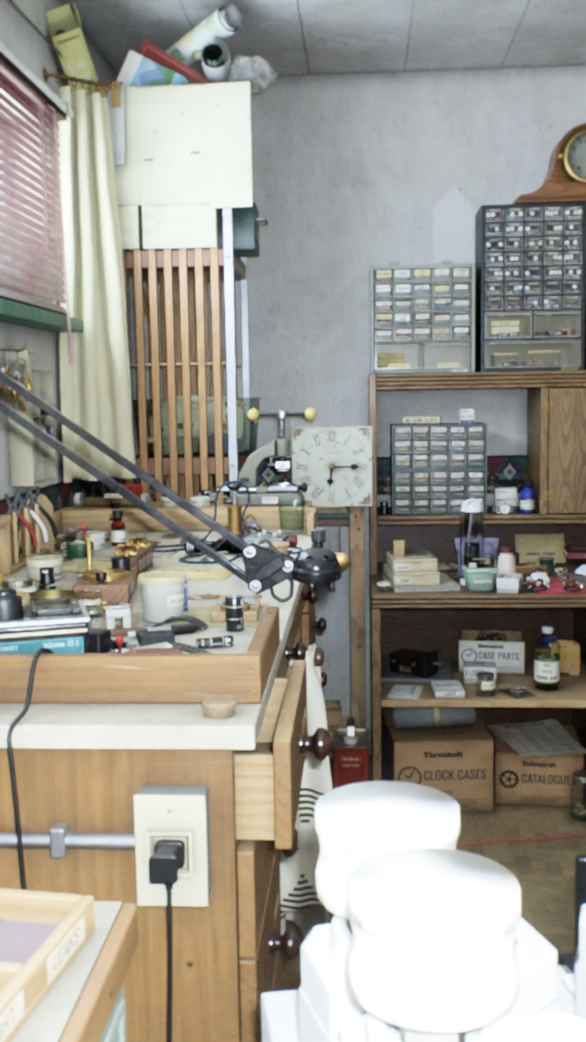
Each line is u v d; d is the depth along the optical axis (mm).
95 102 2660
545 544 3499
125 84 2817
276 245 3500
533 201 3191
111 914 751
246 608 1554
